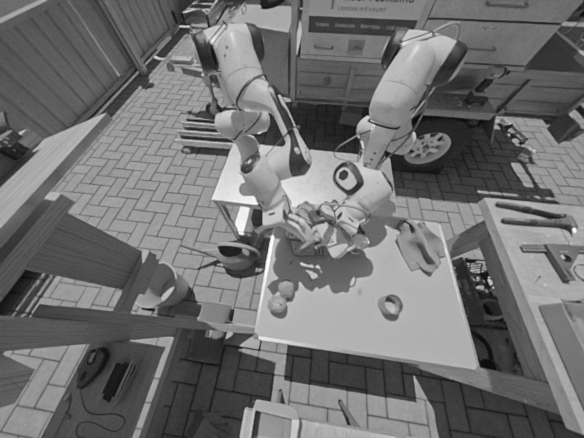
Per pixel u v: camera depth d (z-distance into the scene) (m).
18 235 0.483
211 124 2.180
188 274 1.528
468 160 2.090
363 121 0.870
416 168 1.933
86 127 0.301
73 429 0.662
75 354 1.285
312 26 1.271
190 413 1.145
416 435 1.098
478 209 1.799
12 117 1.778
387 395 1.180
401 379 1.217
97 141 2.257
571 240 0.707
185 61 2.094
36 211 0.516
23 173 0.296
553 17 1.108
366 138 0.887
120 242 0.863
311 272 0.835
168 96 2.676
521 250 0.690
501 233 0.721
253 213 1.498
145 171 2.035
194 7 3.833
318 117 2.448
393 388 1.197
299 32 1.653
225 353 1.284
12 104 1.763
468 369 0.675
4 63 1.699
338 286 0.808
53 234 0.624
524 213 0.761
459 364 0.682
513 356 1.089
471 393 1.183
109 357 0.757
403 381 1.215
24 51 1.804
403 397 1.176
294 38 1.336
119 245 0.859
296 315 0.757
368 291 0.798
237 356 1.276
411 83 0.492
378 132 0.609
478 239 0.862
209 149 2.188
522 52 1.250
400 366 1.249
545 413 1.140
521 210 0.759
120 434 0.656
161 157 2.130
